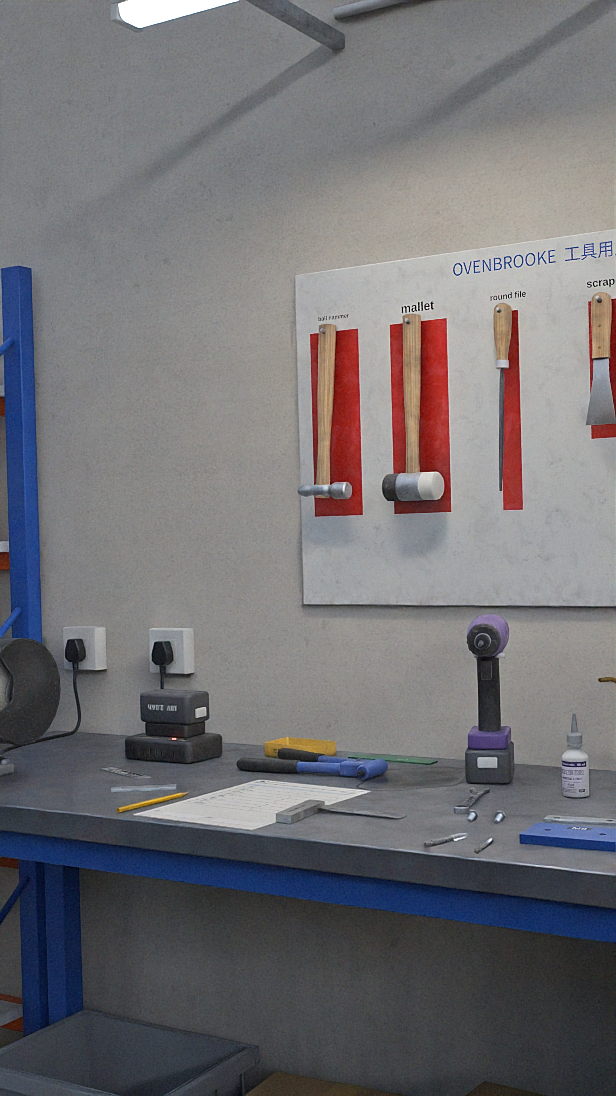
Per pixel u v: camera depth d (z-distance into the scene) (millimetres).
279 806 1938
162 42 2620
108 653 2728
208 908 2612
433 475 2269
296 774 2197
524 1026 2273
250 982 2565
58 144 2764
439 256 2307
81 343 2745
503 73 2251
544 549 2221
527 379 2229
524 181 2236
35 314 2809
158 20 2114
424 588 2338
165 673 2597
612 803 1903
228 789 2077
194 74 2582
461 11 2288
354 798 1987
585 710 2203
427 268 2320
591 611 2194
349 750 2438
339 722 2448
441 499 2316
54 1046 2471
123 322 2687
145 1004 2700
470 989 2324
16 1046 2389
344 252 2419
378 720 2405
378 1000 2419
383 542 2378
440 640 2337
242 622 2554
